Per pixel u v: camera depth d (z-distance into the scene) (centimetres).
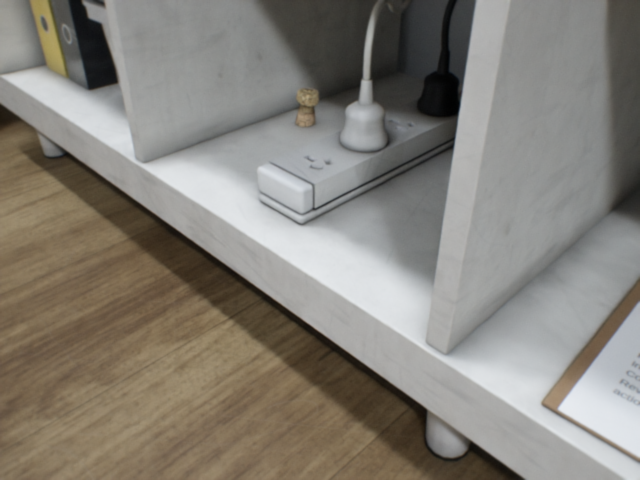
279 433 46.3
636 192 52.1
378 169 51.5
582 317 38.5
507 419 33.2
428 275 42.0
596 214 46.3
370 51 47.1
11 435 46.0
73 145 66.9
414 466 43.9
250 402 48.8
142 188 57.6
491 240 33.1
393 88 73.2
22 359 52.6
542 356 35.6
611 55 34.4
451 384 35.6
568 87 31.9
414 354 37.0
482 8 24.8
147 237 68.7
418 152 55.0
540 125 31.3
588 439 30.7
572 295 40.3
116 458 44.3
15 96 75.2
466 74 26.7
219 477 43.1
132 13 49.2
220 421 47.2
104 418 47.4
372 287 40.9
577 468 30.9
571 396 32.6
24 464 43.9
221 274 63.0
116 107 67.6
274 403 48.7
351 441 45.7
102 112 66.3
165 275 62.8
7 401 48.7
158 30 51.5
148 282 61.8
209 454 44.7
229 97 60.1
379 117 49.6
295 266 43.0
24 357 52.8
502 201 31.9
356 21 68.7
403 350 37.7
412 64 78.8
